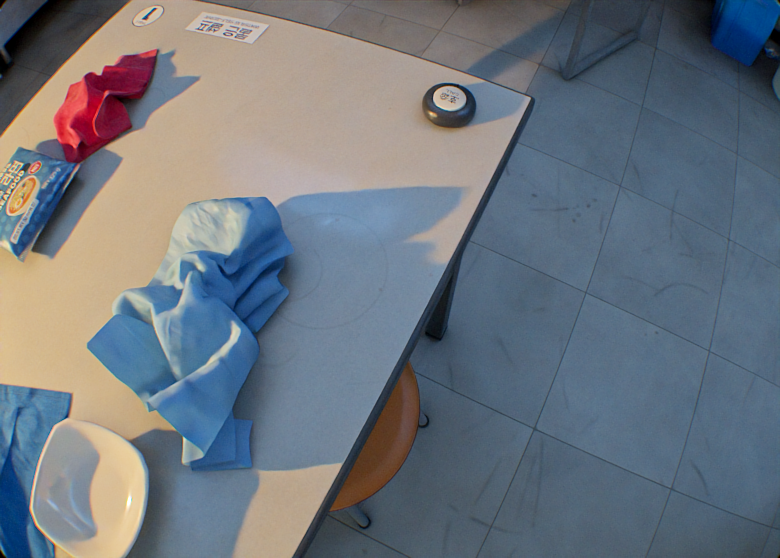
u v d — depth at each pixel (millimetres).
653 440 1155
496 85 636
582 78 1688
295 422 459
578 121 1597
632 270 1358
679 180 1493
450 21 1828
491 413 1203
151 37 712
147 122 627
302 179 576
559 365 1249
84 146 611
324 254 534
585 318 1301
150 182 583
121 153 606
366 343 491
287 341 493
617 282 1344
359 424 457
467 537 1079
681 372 1227
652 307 1309
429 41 1774
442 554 1064
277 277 523
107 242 548
